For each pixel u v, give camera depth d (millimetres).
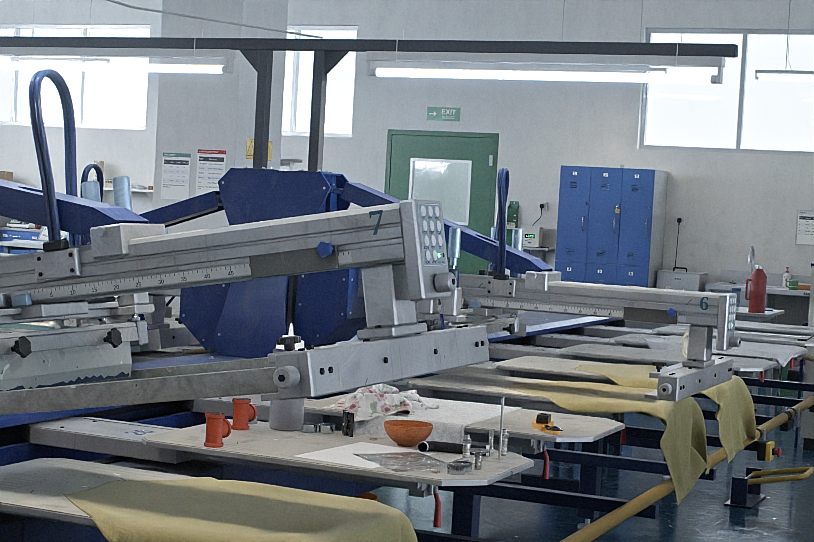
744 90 14353
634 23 14663
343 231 2732
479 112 15312
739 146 14360
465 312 5072
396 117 15672
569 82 14934
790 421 6647
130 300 3302
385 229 2695
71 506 2837
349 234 2723
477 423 4207
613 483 8298
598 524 4043
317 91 5405
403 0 15614
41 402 2645
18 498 2880
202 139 9876
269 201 5388
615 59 4970
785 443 10128
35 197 2999
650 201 14113
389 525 2864
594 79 5014
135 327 3298
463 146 15388
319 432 3884
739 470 8946
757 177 14231
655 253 14317
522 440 4239
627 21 14690
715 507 7767
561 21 14953
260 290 5338
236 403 3854
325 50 5396
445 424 4164
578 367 5832
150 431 3928
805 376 9857
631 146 14702
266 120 5504
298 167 16131
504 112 15207
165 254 2881
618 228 14239
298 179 5360
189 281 2856
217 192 5571
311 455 3541
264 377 2469
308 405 4378
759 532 7203
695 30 14501
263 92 5491
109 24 17111
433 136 15515
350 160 15889
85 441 3827
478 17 15294
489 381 5218
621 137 14739
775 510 7770
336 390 2469
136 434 3869
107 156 17080
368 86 15790
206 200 5552
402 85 15638
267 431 3861
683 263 14526
